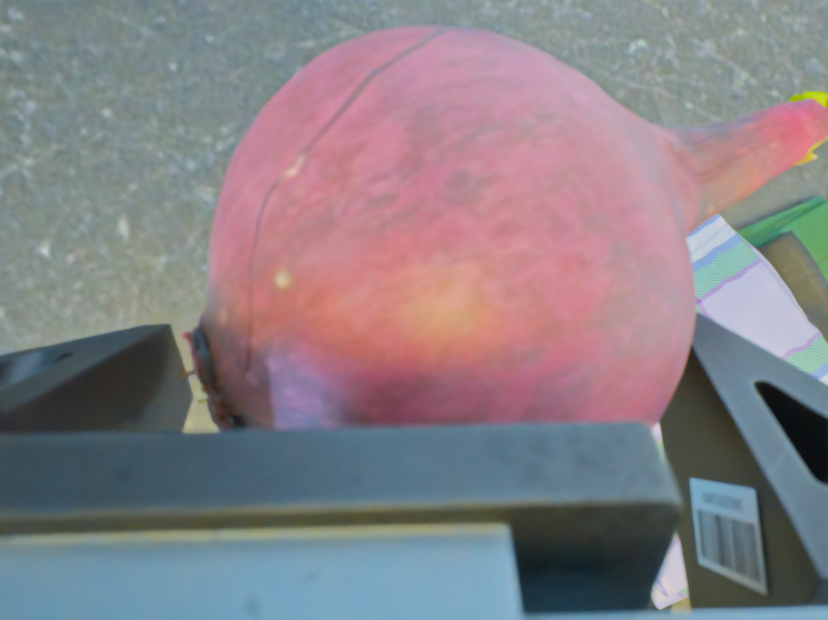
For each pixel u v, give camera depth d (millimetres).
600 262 70
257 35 284
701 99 309
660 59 307
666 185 86
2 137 270
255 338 78
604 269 70
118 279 274
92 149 274
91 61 275
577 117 75
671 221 80
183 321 276
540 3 301
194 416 276
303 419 78
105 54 276
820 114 105
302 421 78
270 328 75
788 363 92
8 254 269
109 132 275
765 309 282
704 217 101
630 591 51
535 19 300
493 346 67
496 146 70
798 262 290
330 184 71
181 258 277
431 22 294
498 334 67
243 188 80
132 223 275
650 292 74
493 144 70
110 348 85
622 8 306
